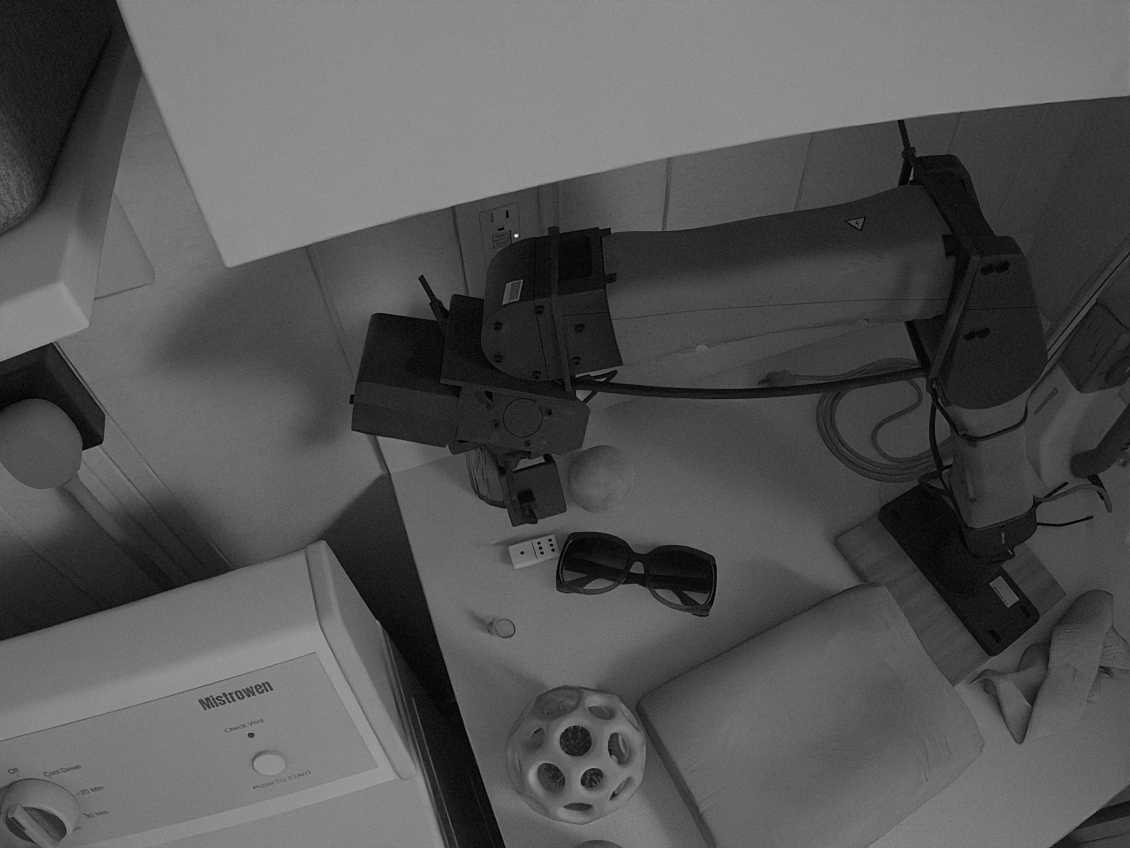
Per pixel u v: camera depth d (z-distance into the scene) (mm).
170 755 476
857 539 677
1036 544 677
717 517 710
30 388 464
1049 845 494
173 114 129
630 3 149
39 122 191
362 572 901
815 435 771
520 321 350
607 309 345
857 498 720
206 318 527
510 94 157
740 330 350
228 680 465
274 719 492
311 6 125
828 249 323
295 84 136
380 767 547
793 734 543
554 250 356
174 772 484
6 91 168
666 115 176
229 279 510
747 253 333
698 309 338
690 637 633
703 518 710
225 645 461
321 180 156
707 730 540
